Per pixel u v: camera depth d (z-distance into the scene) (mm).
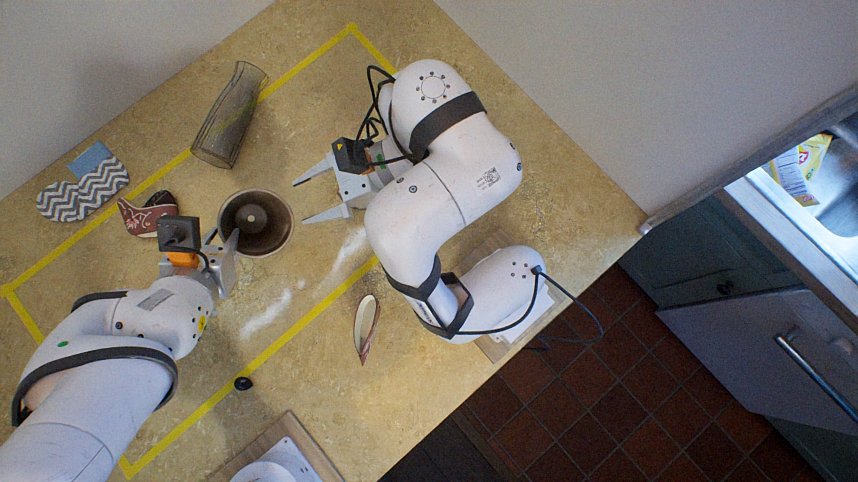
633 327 1727
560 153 933
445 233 447
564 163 928
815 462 1446
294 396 843
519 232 901
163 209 879
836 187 1057
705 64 562
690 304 1397
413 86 439
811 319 973
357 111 954
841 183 1059
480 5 868
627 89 704
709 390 1680
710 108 602
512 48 882
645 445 1645
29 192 923
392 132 539
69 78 828
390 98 565
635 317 1734
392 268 459
